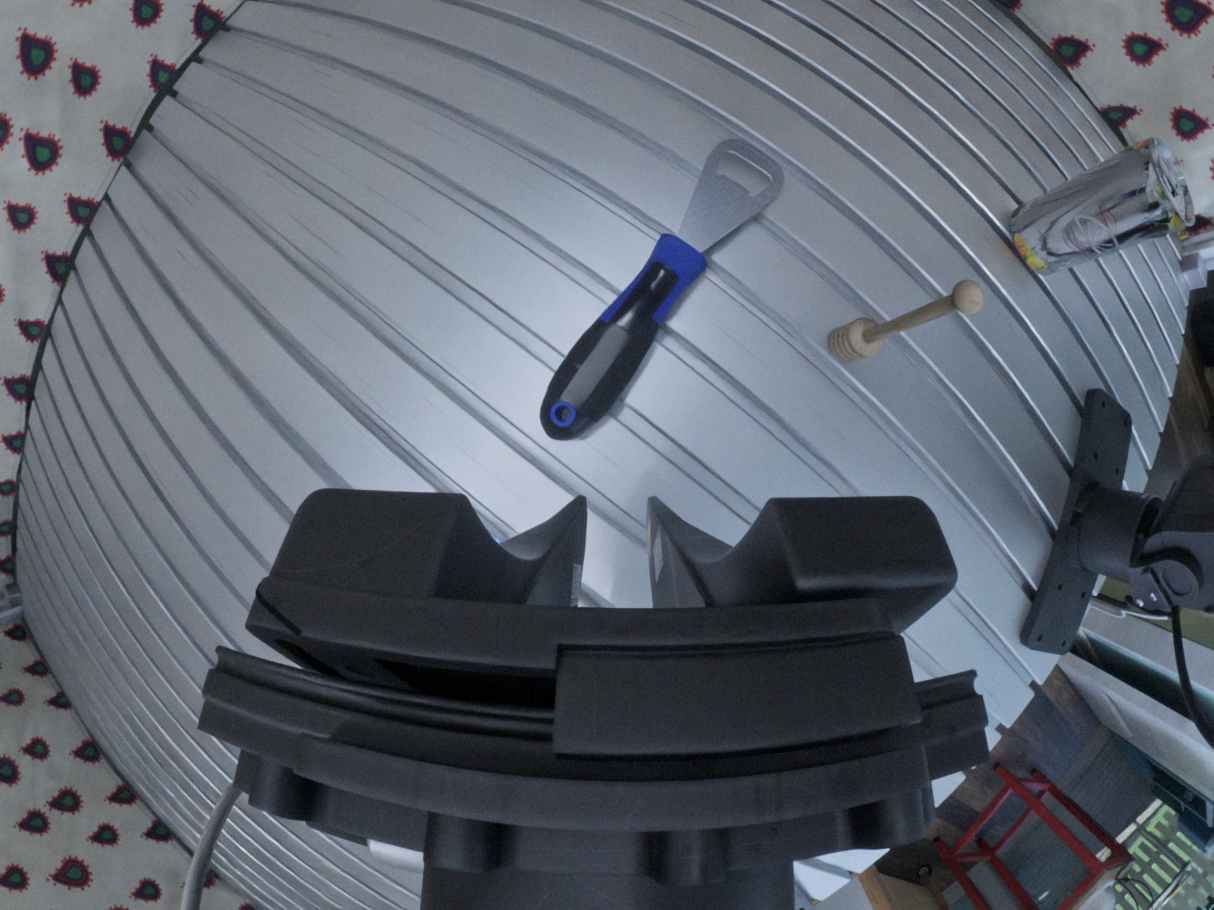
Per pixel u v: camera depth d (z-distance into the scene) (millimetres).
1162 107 119
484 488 240
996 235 214
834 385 228
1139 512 155
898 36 205
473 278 233
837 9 211
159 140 246
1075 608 216
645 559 238
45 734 225
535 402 236
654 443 246
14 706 201
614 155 225
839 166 218
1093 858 456
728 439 232
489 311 246
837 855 247
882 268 221
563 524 112
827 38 215
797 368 228
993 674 233
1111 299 208
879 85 211
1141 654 653
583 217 228
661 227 228
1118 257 204
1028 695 232
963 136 209
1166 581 120
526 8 218
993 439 225
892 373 225
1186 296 196
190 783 279
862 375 226
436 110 238
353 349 238
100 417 255
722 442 232
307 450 256
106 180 235
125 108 208
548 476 238
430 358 237
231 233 238
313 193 235
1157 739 565
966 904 984
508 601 61
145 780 289
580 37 219
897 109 212
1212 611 86
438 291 234
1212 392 901
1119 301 207
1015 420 222
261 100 230
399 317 236
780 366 228
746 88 217
